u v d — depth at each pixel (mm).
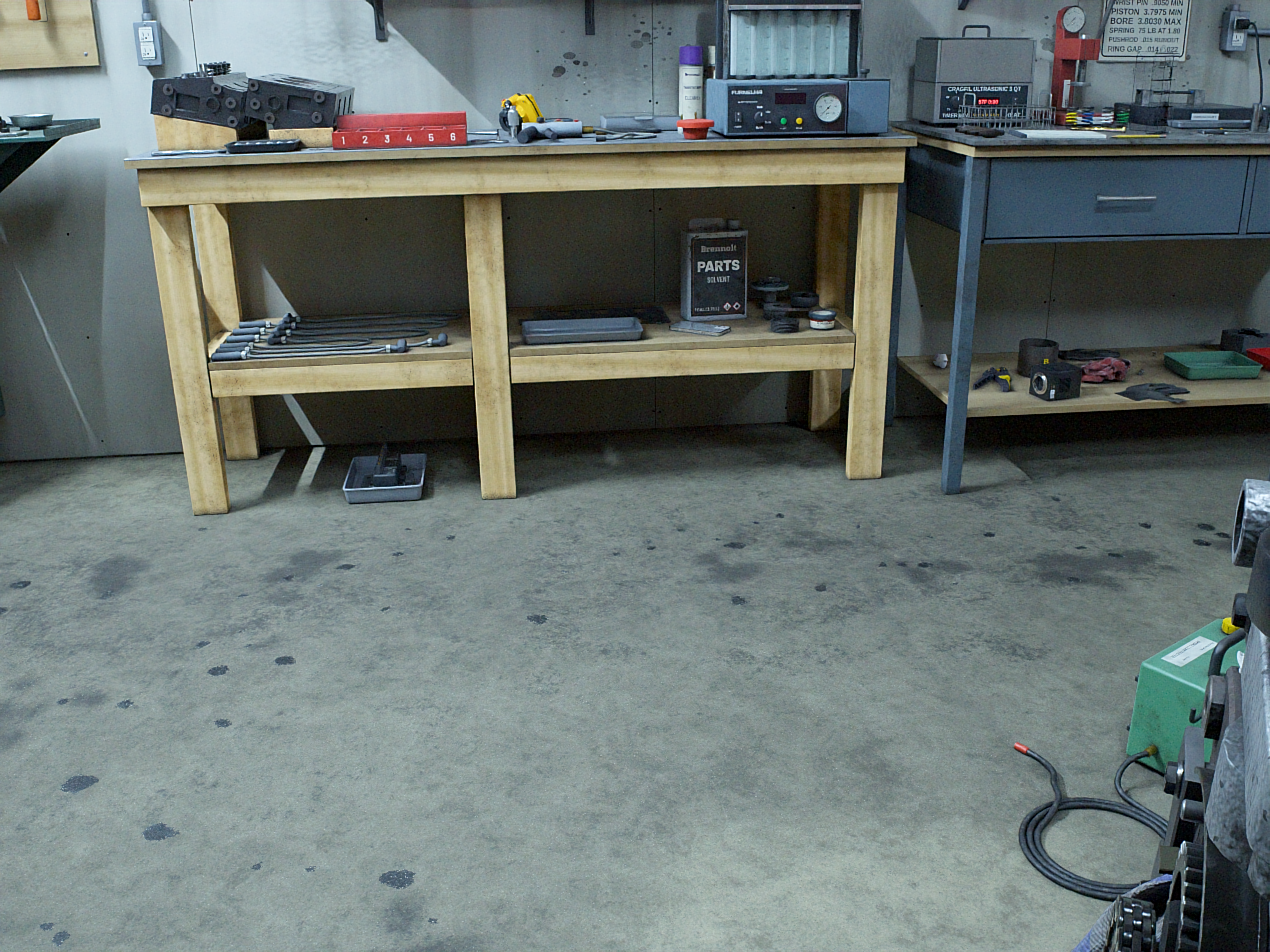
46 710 2119
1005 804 1828
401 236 3282
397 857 1732
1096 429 3531
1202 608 2432
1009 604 2467
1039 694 2131
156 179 2656
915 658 2263
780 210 3375
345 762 1963
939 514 2931
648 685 2186
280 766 1953
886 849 1733
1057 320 3589
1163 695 1839
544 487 3143
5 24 2954
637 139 2803
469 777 1920
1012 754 1955
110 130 3095
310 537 2850
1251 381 3224
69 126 2805
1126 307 3599
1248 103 3413
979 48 2996
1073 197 2819
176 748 2003
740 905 1627
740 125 2763
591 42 3157
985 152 2737
